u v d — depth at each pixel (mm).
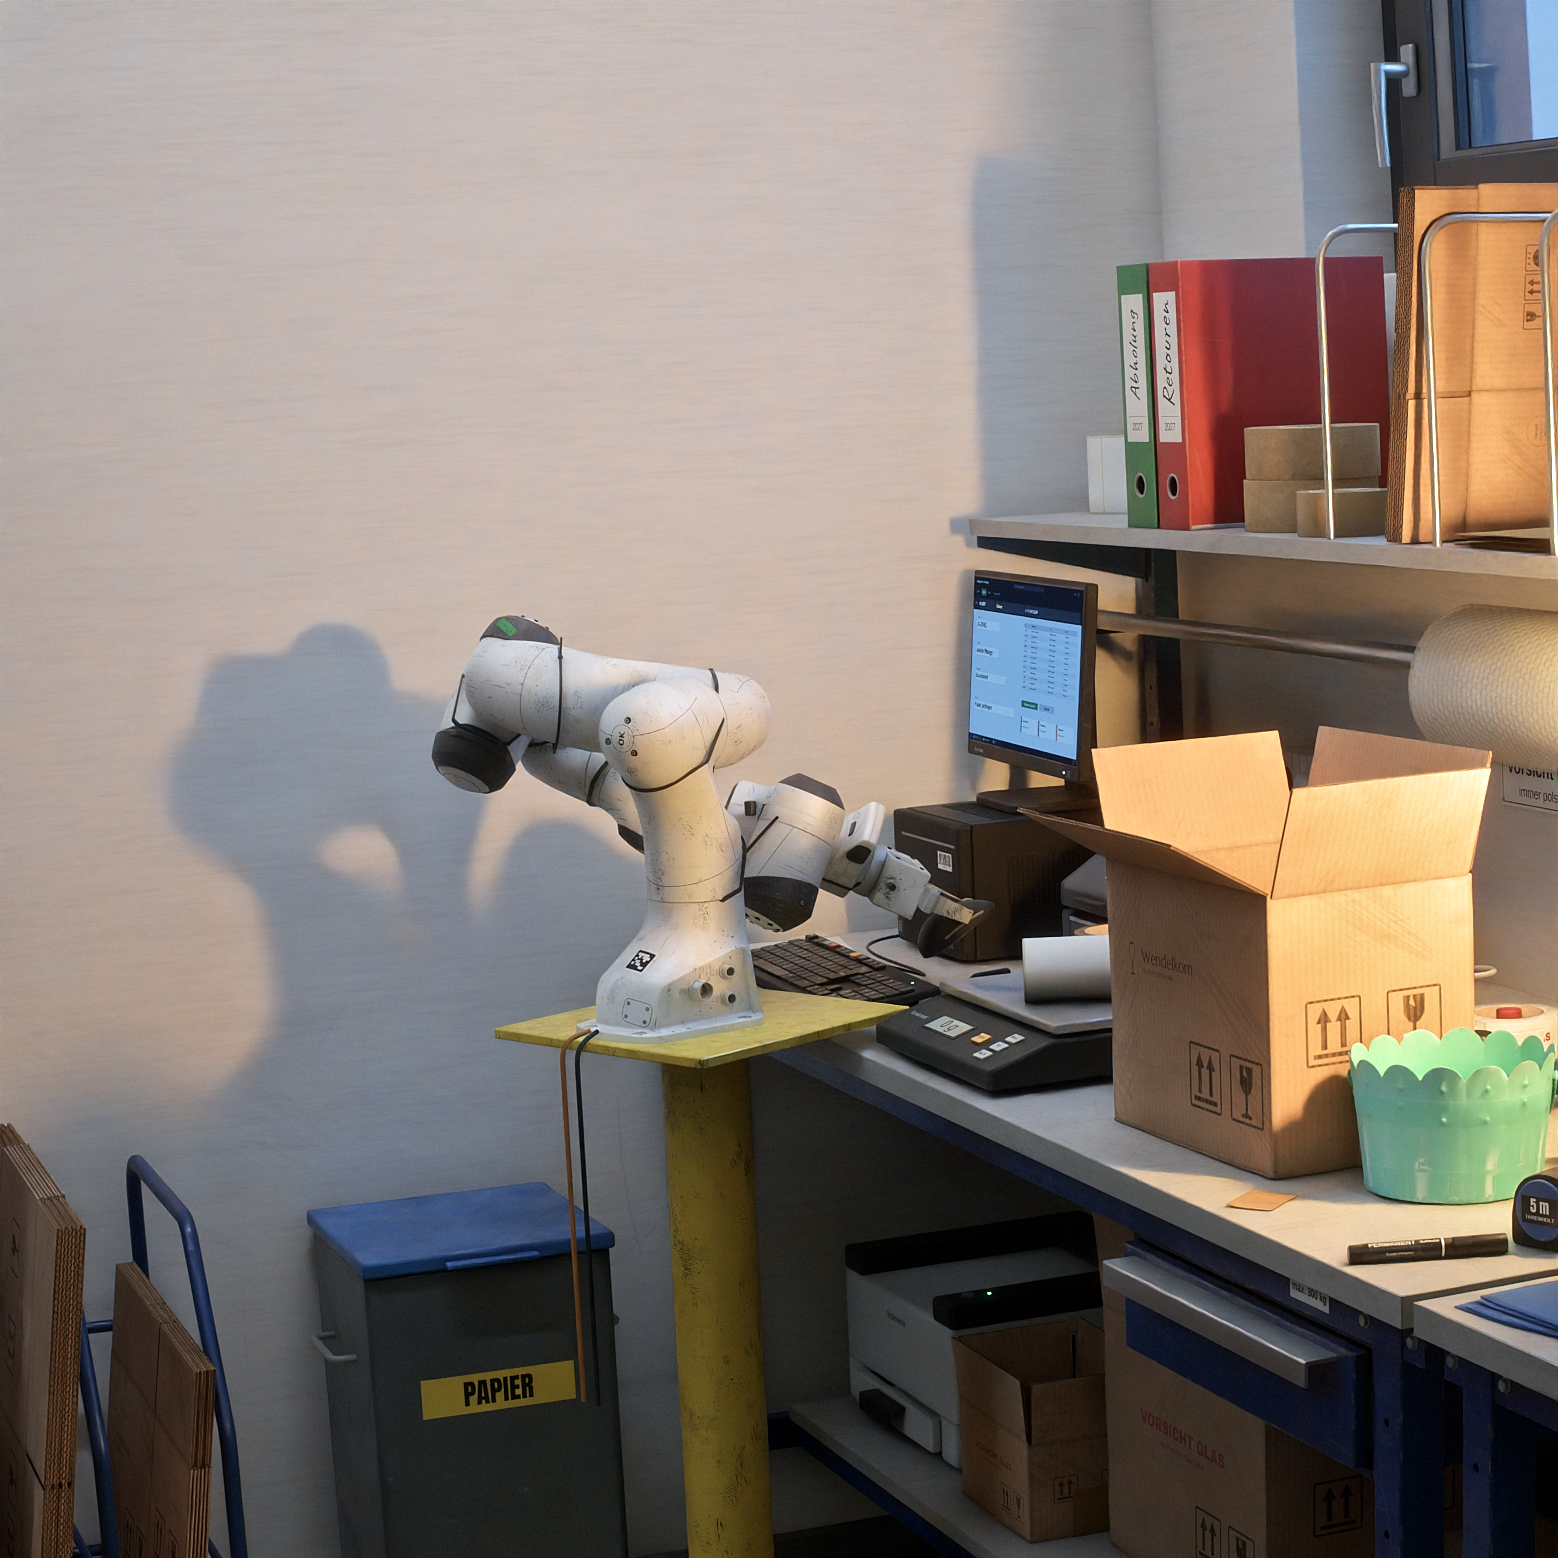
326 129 4353
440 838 4500
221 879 4403
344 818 4452
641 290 4522
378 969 4488
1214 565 4727
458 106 4410
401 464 4432
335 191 4365
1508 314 3567
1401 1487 2812
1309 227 4399
